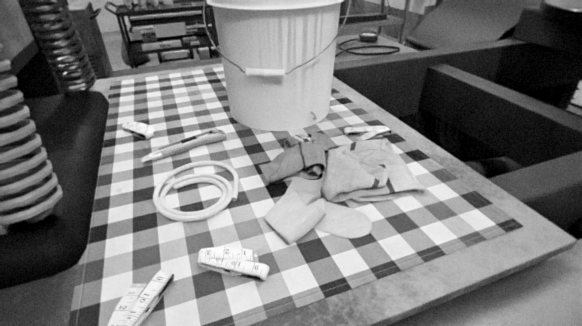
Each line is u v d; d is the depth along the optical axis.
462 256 0.466
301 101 0.747
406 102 1.421
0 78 0.413
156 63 4.630
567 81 1.742
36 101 0.845
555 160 0.695
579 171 0.660
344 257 0.468
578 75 1.747
